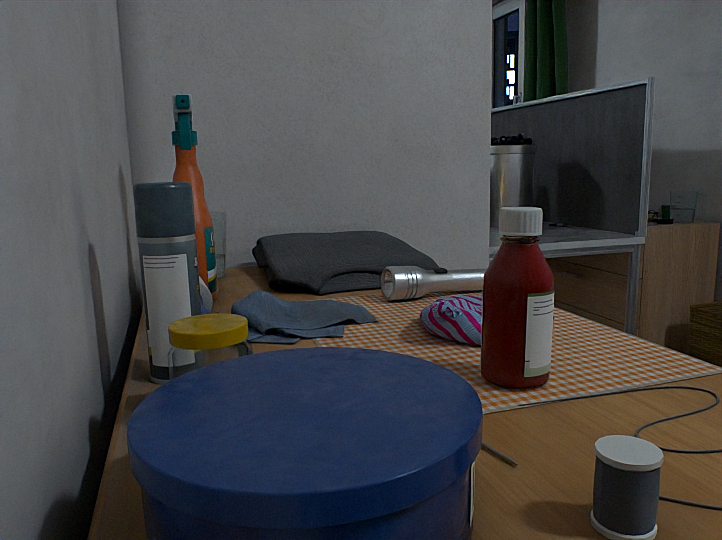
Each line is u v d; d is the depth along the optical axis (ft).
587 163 8.772
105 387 1.703
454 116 3.867
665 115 9.550
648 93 7.393
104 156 2.118
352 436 0.795
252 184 3.547
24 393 0.884
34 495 0.888
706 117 8.803
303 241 3.192
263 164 3.547
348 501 0.670
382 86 3.687
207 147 3.433
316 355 1.142
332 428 0.821
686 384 1.477
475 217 4.037
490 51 3.867
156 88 3.297
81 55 1.734
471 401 0.902
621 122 7.999
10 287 0.857
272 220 3.620
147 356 1.816
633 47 10.091
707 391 1.422
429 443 0.769
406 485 0.698
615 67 10.546
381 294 2.597
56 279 1.171
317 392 0.954
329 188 3.695
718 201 8.723
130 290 2.710
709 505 0.948
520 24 13.943
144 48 3.244
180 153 2.504
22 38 1.037
